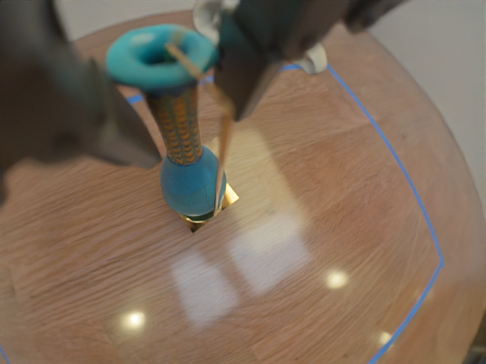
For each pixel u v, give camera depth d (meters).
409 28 0.391
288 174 0.216
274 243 0.184
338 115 0.275
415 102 0.389
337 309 0.169
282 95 0.264
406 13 0.364
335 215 0.209
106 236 0.154
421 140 0.322
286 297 0.166
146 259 0.156
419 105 0.392
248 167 0.209
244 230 0.183
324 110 0.271
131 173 0.181
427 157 0.305
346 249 0.196
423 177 0.277
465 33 0.207
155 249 0.161
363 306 0.174
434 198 0.266
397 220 0.226
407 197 0.247
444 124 0.415
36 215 0.140
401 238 0.217
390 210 0.229
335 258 0.190
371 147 0.266
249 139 0.223
